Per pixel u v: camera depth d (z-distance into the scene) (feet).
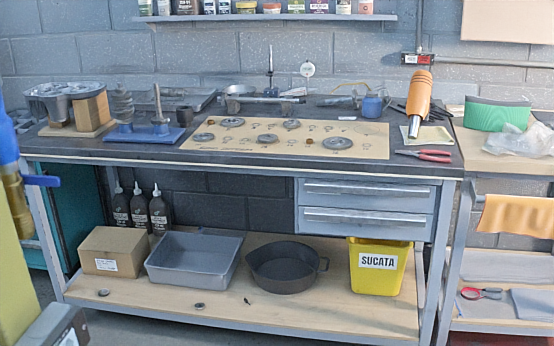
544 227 4.996
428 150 5.094
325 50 6.876
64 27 7.512
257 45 7.040
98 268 7.223
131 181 8.485
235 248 7.623
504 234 7.489
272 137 5.490
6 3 7.530
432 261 5.433
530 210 4.961
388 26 6.558
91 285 7.081
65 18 7.443
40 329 1.586
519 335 6.664
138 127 5.984
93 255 7.132
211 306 6.628
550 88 6.440
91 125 5.875
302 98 6.962
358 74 6.927
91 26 7.417
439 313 6.401
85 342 1.735
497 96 6.639
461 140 5.591
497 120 5.732
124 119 5.689
